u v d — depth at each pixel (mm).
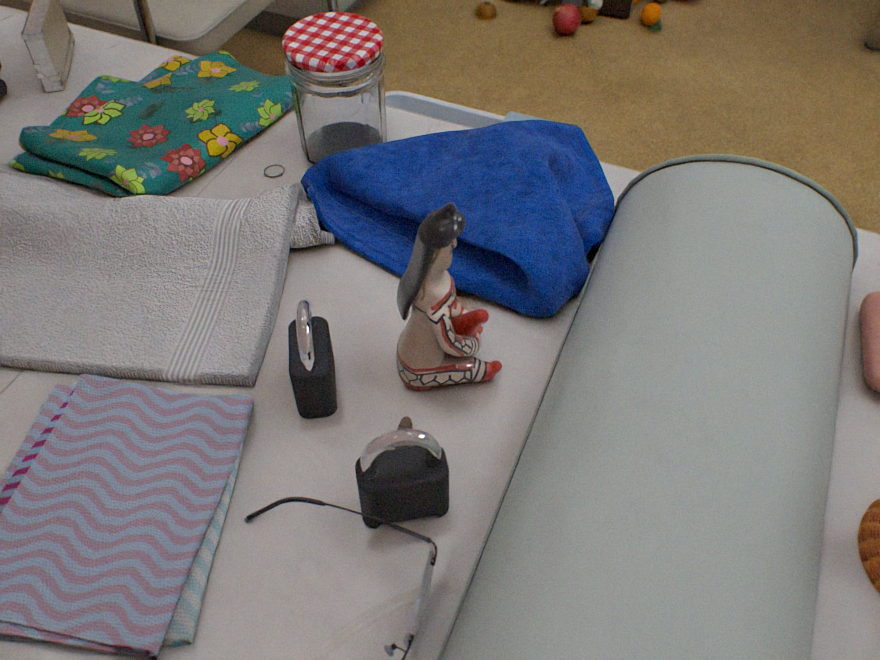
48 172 757
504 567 459
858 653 483
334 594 508
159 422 581
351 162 724
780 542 459
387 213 719
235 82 850
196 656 484
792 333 545
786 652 427
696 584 425
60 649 488
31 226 681
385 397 605
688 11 2235
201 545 520
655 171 673
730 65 2062
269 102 820
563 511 466
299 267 693
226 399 582
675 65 2063
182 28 1312
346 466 567
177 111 809
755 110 1937
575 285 655
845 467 564
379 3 2274
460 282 659
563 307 662
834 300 588
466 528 537
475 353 594
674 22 2198
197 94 826
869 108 1939
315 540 532
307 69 697
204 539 523
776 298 558
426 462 513
